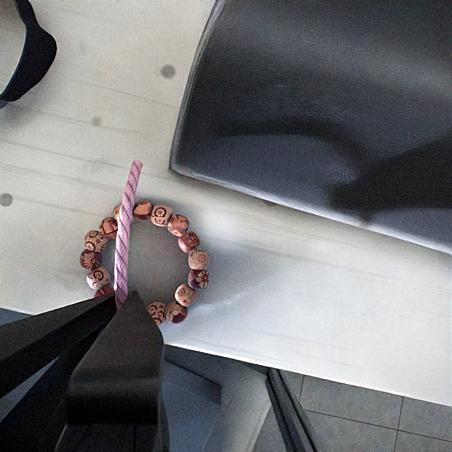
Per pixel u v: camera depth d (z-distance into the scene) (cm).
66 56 18.8
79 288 17.8
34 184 18.2
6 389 7.5
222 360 75.2
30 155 18.3
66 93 18.6
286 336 17.9
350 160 15.7
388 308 18.1
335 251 18.3
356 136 15.5
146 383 6.7
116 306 13.7
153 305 16.8
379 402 90.0
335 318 18.0
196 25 19.2
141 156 18.5
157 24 19.1
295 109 15.6
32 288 17.7
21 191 18.1
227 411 74.3
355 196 16.3
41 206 18.1
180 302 16.6
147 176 18.4
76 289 17.8
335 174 16.0
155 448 6.4
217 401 66.0
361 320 18.1
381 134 15.4
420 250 18.5
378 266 18.3
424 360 18.0
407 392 17.8
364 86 15.9
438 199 15.7
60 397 10.1
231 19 17.4
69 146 18.4
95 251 16.9
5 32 18.8
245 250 18.2
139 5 19.2
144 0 19.2
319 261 18.3
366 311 18.1
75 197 18.2
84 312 10.9
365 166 15.7
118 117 18.6
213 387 71.8
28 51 17.1
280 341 17.8
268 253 18.2
